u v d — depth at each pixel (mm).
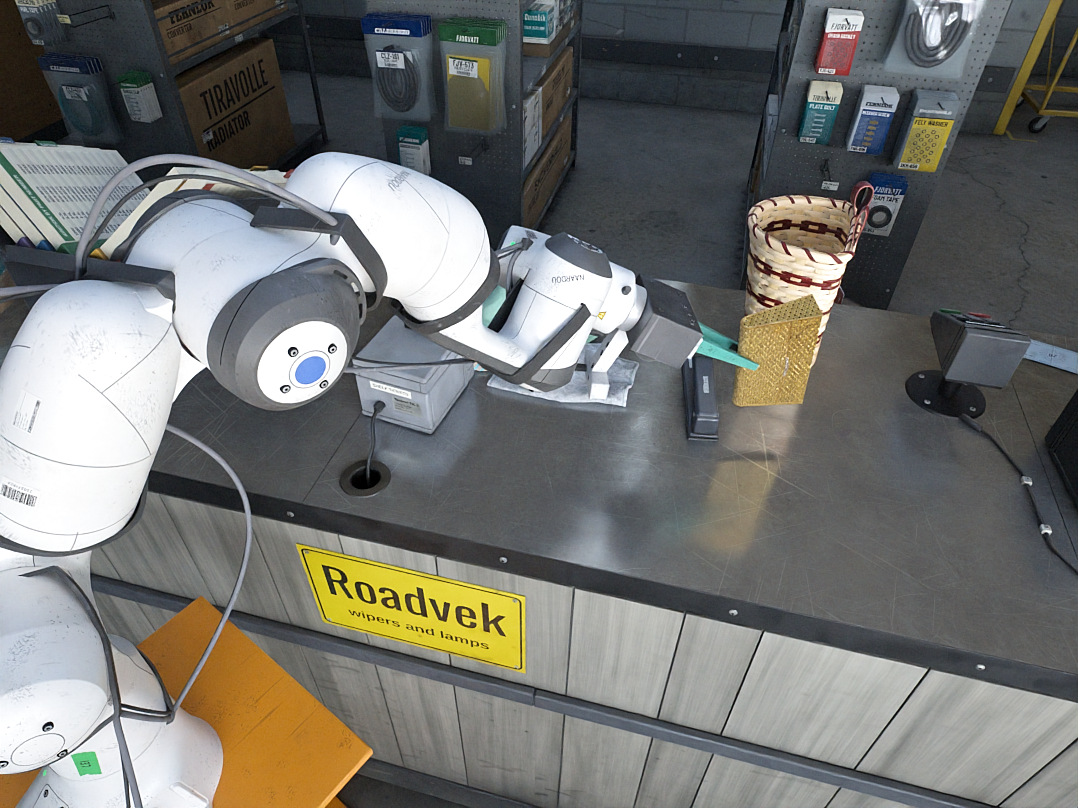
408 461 1069
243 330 465
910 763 1032
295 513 1027
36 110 4347
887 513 995
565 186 4034
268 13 3754
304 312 478
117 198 1334
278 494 1020
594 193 3968
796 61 2509
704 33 4655
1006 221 3729
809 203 1225
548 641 1074
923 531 972
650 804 1369
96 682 530
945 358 1093
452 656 1186
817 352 1248
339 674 1353
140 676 669
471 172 3082
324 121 4438
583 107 4967
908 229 2777
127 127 3359
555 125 3528
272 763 815
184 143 3334
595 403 1166
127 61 3133
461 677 1194
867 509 1000
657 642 999
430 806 1630
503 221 3197
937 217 3761
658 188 4016
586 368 1012
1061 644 847
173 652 917
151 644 925
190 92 3308
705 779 1238
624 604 960
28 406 461
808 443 1098
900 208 2734
